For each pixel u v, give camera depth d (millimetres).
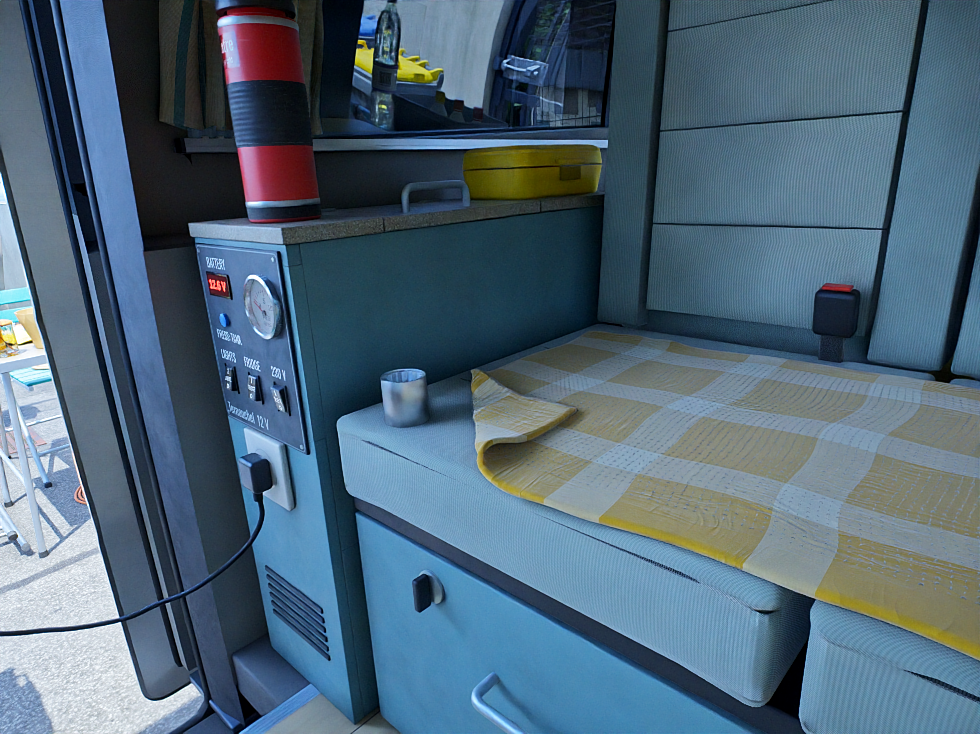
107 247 752
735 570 368
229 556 868
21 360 1976
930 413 565
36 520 2103
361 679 760
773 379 669
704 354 761
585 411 606
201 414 801
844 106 704
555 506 437
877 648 313
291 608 807
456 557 568
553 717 530
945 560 362
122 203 697
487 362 827
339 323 644
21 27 730
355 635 740
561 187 932
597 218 955
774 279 783
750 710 392
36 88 757
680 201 853
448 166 1101
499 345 839
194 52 697
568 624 489
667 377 690
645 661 442
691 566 379
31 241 811
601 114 1481
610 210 910
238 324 688
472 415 618
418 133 1110
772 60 742
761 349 788
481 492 497
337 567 701
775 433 538
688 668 403
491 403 617
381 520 643
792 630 377
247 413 734
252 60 593
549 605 497
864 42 679
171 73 689
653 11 817
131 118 719
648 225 892
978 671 290
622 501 438
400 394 585
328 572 704
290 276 594
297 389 634
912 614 319
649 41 827
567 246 912
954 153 630
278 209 636
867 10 673
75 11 632
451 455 533
